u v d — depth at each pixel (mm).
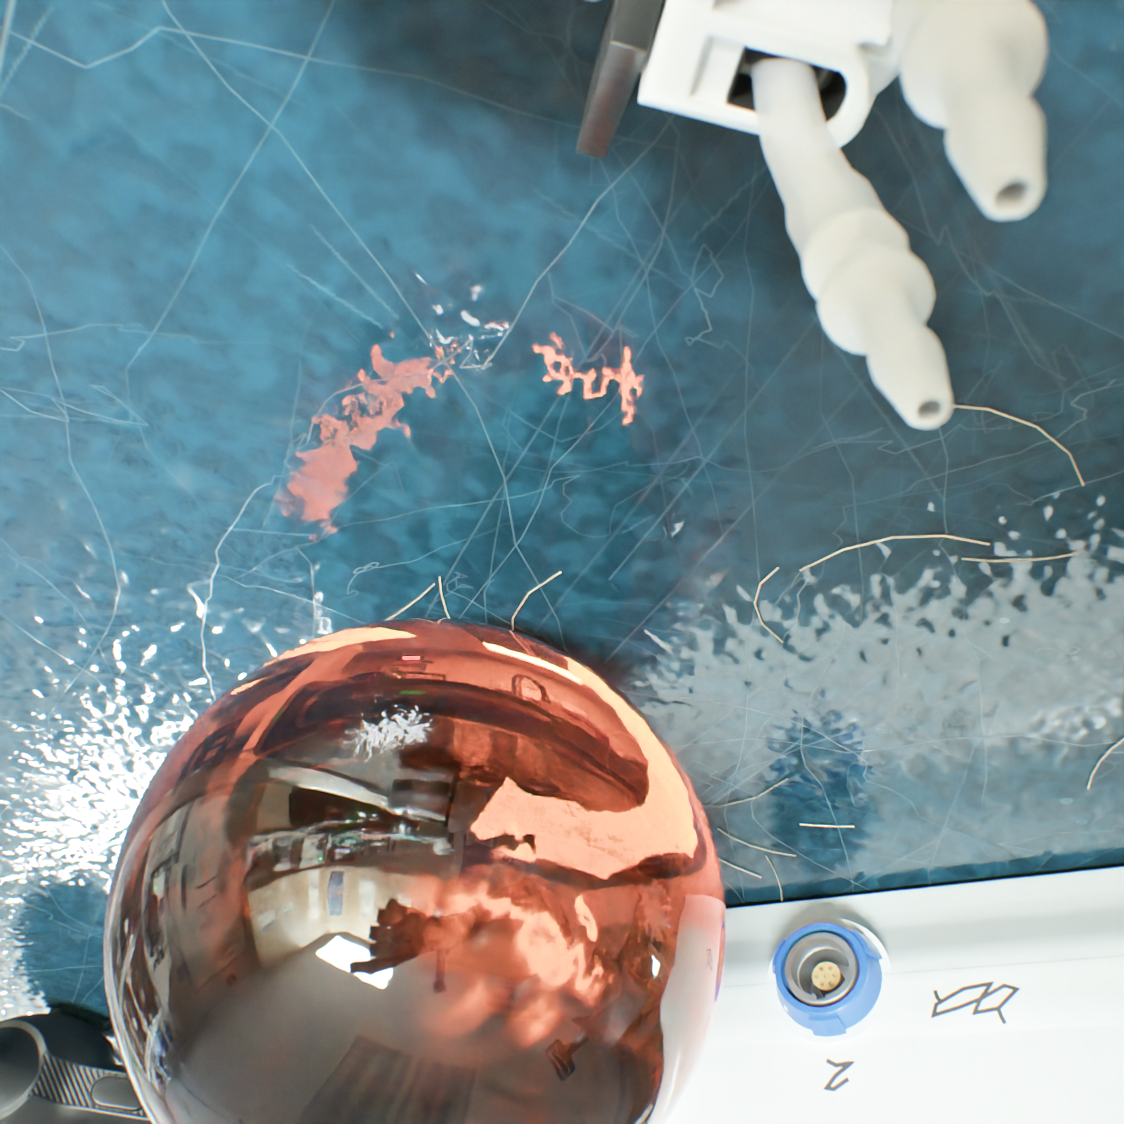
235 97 129
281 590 193
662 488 166
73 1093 334
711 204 132
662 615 187
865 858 238
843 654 189
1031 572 170
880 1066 213
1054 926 217
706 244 136
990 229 130
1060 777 209
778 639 188
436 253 141
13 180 140
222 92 128
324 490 174
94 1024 371
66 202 141
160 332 155
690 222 134
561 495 169
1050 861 231
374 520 178
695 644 192
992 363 144
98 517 185
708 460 161
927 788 216
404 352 153
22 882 294
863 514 165
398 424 162
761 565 176
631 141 127
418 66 124
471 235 138
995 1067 204
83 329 156
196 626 204
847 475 160
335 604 195
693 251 137
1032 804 216
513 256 140
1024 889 230
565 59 121
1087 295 135
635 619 189
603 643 194
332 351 154
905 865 238
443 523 177
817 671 194
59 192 140
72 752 242
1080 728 197
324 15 121
